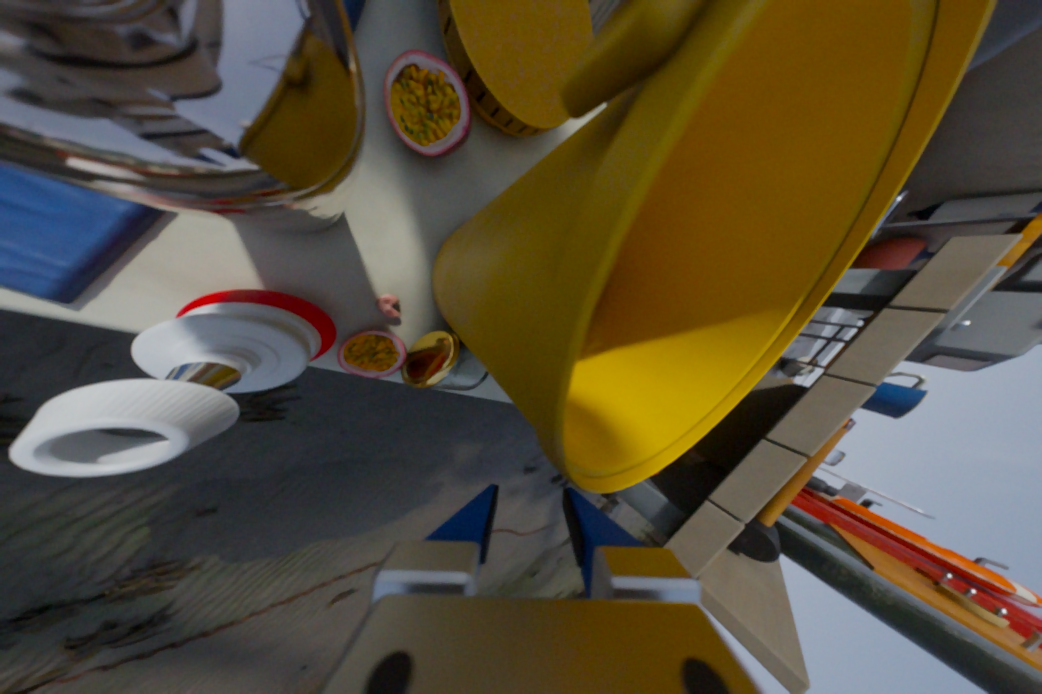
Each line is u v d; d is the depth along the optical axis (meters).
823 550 1.561
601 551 0.061
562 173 0.059
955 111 1.191
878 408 0.429
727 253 0.201
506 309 0.075
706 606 0.244
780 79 0.090
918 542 0.902
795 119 0.108
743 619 0.230
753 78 0.088
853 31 0.073
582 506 0.088
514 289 0.069
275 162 0.050
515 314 0.069
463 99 0.157
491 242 0.092
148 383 0.069
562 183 0.057
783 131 0.115
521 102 0.178
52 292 0.133
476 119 0.199
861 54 0.080
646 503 0.334
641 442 0.182
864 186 0.129
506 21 0.153
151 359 0.105
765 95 0.097
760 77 0.088
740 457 0.816
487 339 0.099
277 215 0.070
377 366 0.224
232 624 2.014
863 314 3.688
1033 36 0.934
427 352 0.237
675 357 0.251
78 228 0.128
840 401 0.251
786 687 0.198
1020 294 0.265
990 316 0.271
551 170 0.068
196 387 0.075
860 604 1.430
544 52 0.170
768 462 0.264
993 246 0.235
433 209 0.214
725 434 0.869
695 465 0.738
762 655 0.212
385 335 0.226
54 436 0.055
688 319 0.249
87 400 0.061
